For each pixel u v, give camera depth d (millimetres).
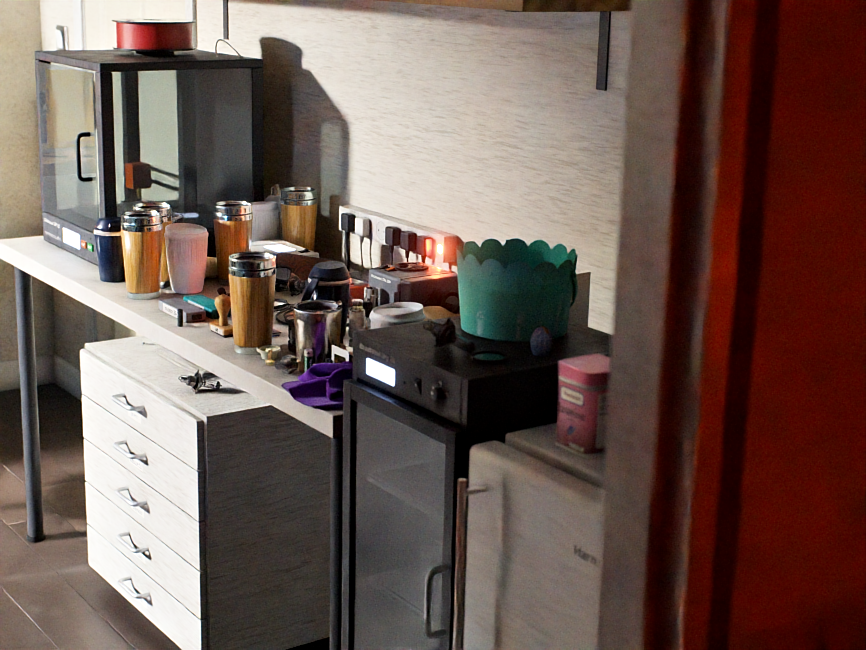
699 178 1115
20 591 3398
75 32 4453
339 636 2406
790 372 1203
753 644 1256
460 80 2871
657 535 1203
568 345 2162
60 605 3331
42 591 3401
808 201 1168
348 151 3253
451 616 2056
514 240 2310
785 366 1198
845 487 1283
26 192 4821
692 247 1131
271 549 2964
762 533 1229
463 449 2000
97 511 3318
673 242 1137
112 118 3137
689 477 1167
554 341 2183
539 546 1839
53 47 4659
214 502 2859
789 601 1273
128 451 3114
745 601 1237
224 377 2555
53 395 4876
